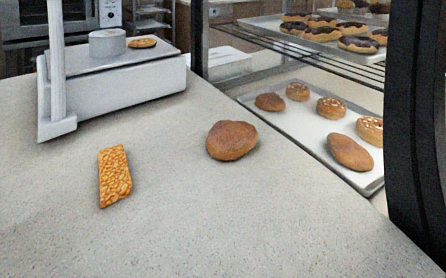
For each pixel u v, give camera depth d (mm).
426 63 409
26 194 504
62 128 596
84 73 668
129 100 710
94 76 657
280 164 538
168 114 702
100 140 606
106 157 536
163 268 386
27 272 413
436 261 459
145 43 808
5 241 450
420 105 421
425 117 419
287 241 412
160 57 752
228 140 557
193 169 522
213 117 690
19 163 569
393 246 433
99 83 663
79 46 822
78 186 500
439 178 423
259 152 569
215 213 441
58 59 579
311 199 471
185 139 605
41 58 776
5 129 676
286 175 513
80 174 522
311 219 441
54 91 586
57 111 592
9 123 696
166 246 404
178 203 456
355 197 484
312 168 533
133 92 714
